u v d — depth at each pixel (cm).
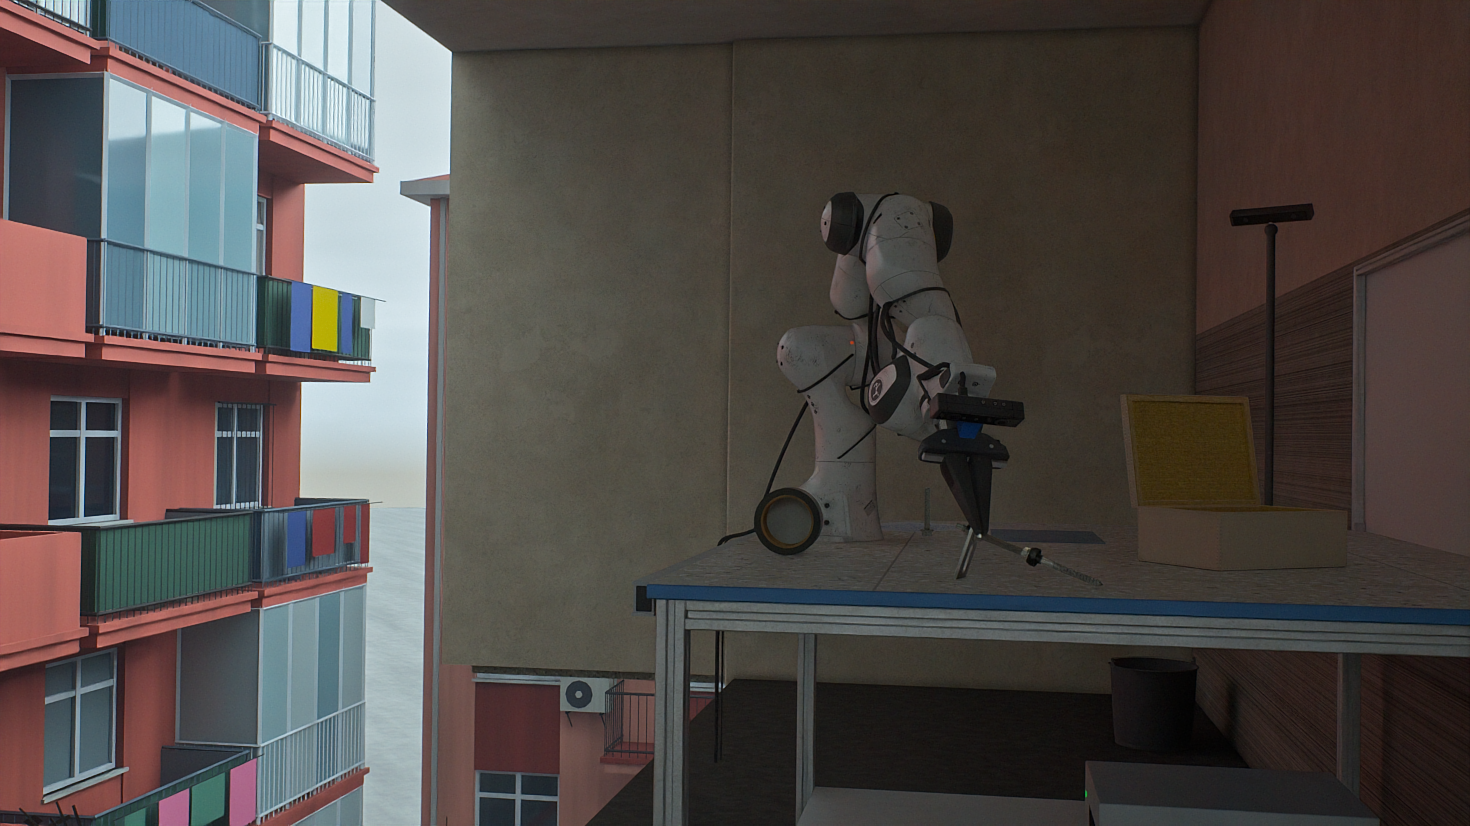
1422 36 287.2
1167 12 568.8
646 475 626.1
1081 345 592.2
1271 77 436.9
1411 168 293.6
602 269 630.5
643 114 628.5
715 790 420.9
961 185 600.9
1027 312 595.9
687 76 625.5
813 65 611.7
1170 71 587.9
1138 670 481.8
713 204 622.9
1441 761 270.5
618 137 630.1
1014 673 594.8
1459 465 248.7
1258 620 171.7
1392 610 168.3
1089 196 592.5
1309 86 386.0
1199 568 214.4
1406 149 297.2
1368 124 326.6
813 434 609.5
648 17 585.1
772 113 614.2
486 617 636.9
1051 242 594.7
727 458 620.4
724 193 622.2
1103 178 591.7
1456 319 251.1
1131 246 589.5
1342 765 308.0
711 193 623.1
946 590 179.8
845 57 609.5
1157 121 588.5
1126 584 190.1
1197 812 217.0
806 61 612.2
